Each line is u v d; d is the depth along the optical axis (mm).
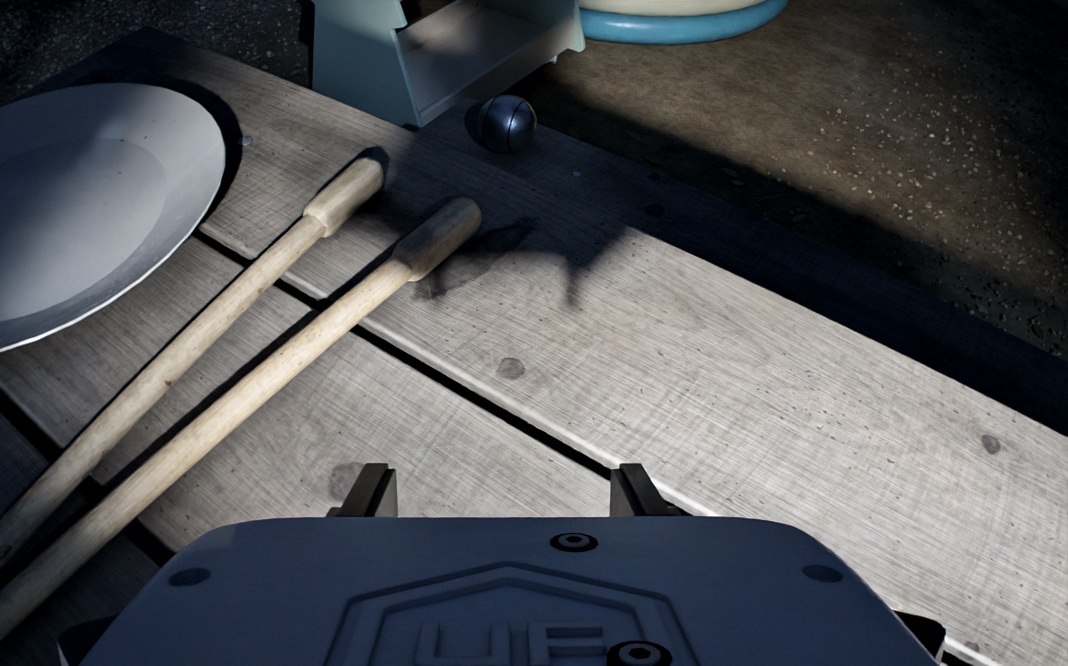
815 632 84
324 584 93
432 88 1737
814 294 836
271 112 505
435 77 1768
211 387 358
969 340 803
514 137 927
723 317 399
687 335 390
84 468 311
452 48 1858
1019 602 301
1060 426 732
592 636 83
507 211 445
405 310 394
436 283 407
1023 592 304
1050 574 309
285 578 94
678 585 95
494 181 462
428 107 1590
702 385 371
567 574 98
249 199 446
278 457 335
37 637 273
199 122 465
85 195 441
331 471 332
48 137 475
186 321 384
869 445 352
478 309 396
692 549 107
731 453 347
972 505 332
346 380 364
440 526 113
